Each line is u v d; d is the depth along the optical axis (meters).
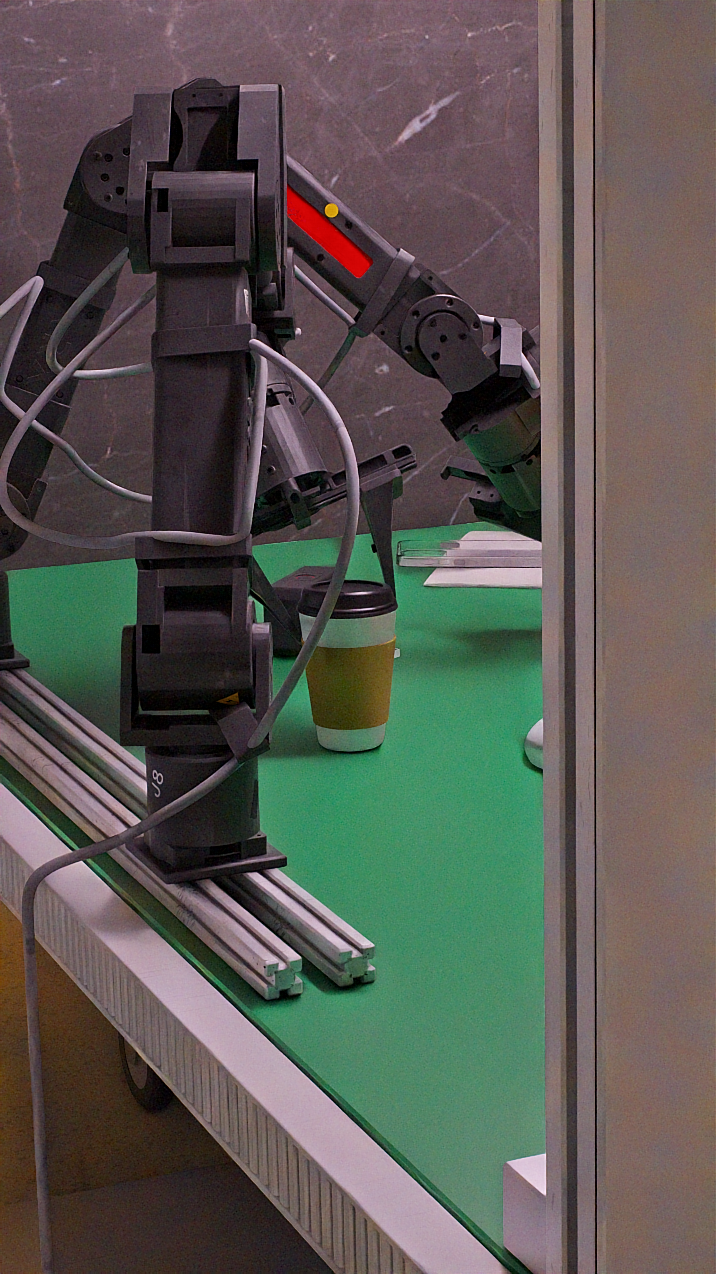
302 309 2.332
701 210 0.822
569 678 0.874
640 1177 0.891
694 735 0.862
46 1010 3.513
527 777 1.599
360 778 1.606
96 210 1.762
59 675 1.889
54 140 2.210
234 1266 2.259
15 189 2.205
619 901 0.864
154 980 1.275
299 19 2.274
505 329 1.807
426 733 1.706
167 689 1.362
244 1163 1.157
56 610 2.108
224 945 1.289
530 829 1.494
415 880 1.408
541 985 1.247
